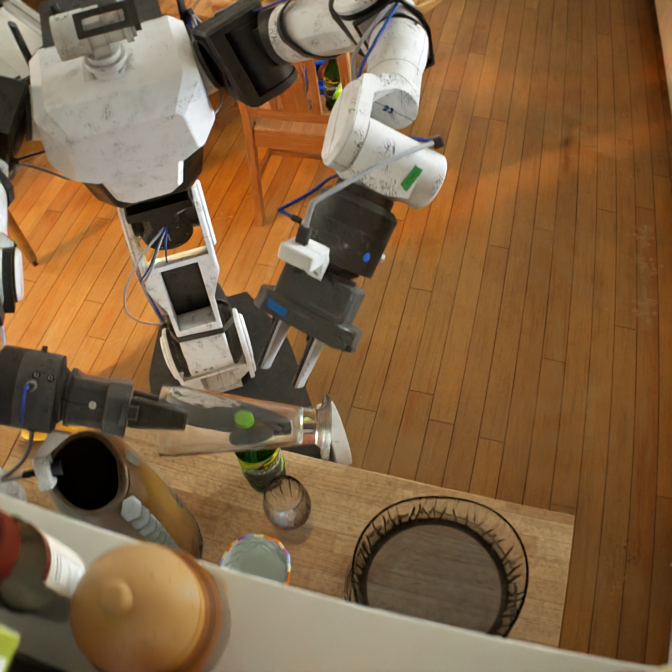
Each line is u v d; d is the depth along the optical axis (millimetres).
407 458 1988
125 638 262
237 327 1486
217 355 1474
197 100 964
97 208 2651
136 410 651
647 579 1735
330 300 672
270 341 706
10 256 850
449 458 1982
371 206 646
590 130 2822
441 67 3115
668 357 2146
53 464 675
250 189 2669
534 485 1918
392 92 692
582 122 2855
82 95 900
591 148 2753
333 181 2675
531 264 2395
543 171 2674
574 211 2540
